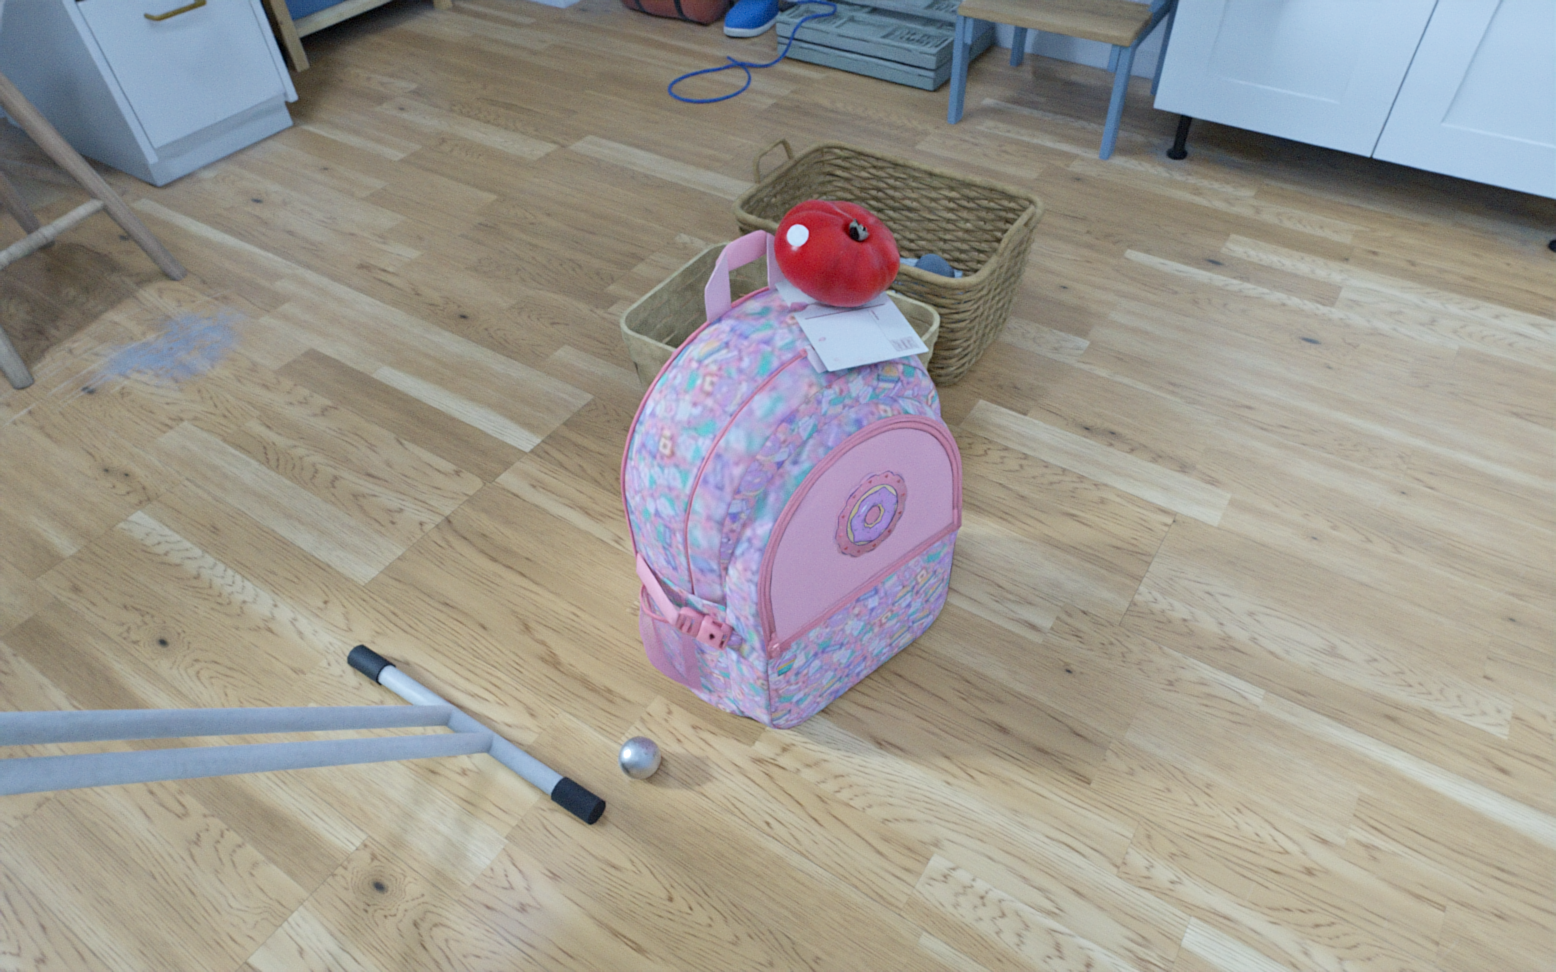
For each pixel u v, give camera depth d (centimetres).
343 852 94.9
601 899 91.3
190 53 180.6
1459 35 147.6
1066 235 169.7
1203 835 94.4
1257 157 188.0
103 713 69.3
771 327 82.3
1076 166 186.7
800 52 221.2
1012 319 152.9
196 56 181.6
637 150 194.7
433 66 226.1
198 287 164.0
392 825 96.7
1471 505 123.8
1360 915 88.9
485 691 107.4
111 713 69.8
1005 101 206.9
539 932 89.3
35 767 59.7
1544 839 93.5
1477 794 96.8
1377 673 106.7
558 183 186.0
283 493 129.4
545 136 199.9
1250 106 169.7
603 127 202.1
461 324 155.0
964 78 195.0
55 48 173.4
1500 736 101.2
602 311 156.6
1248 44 164.5
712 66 222.5
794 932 88.9
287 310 158.7
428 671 109.3
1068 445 132.8
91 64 169.8
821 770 100.1
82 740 67.9
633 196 181.9
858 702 105.6
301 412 140.8
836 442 81.5
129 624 114.7
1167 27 197.8
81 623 115.0
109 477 132.2
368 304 159.4
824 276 79.5
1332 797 96.9
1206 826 95.0
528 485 129.5
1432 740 101.0
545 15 246.9
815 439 81.4
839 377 80.8
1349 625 111.3
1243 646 109.6
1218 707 104.2
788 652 89.4
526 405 140.8
